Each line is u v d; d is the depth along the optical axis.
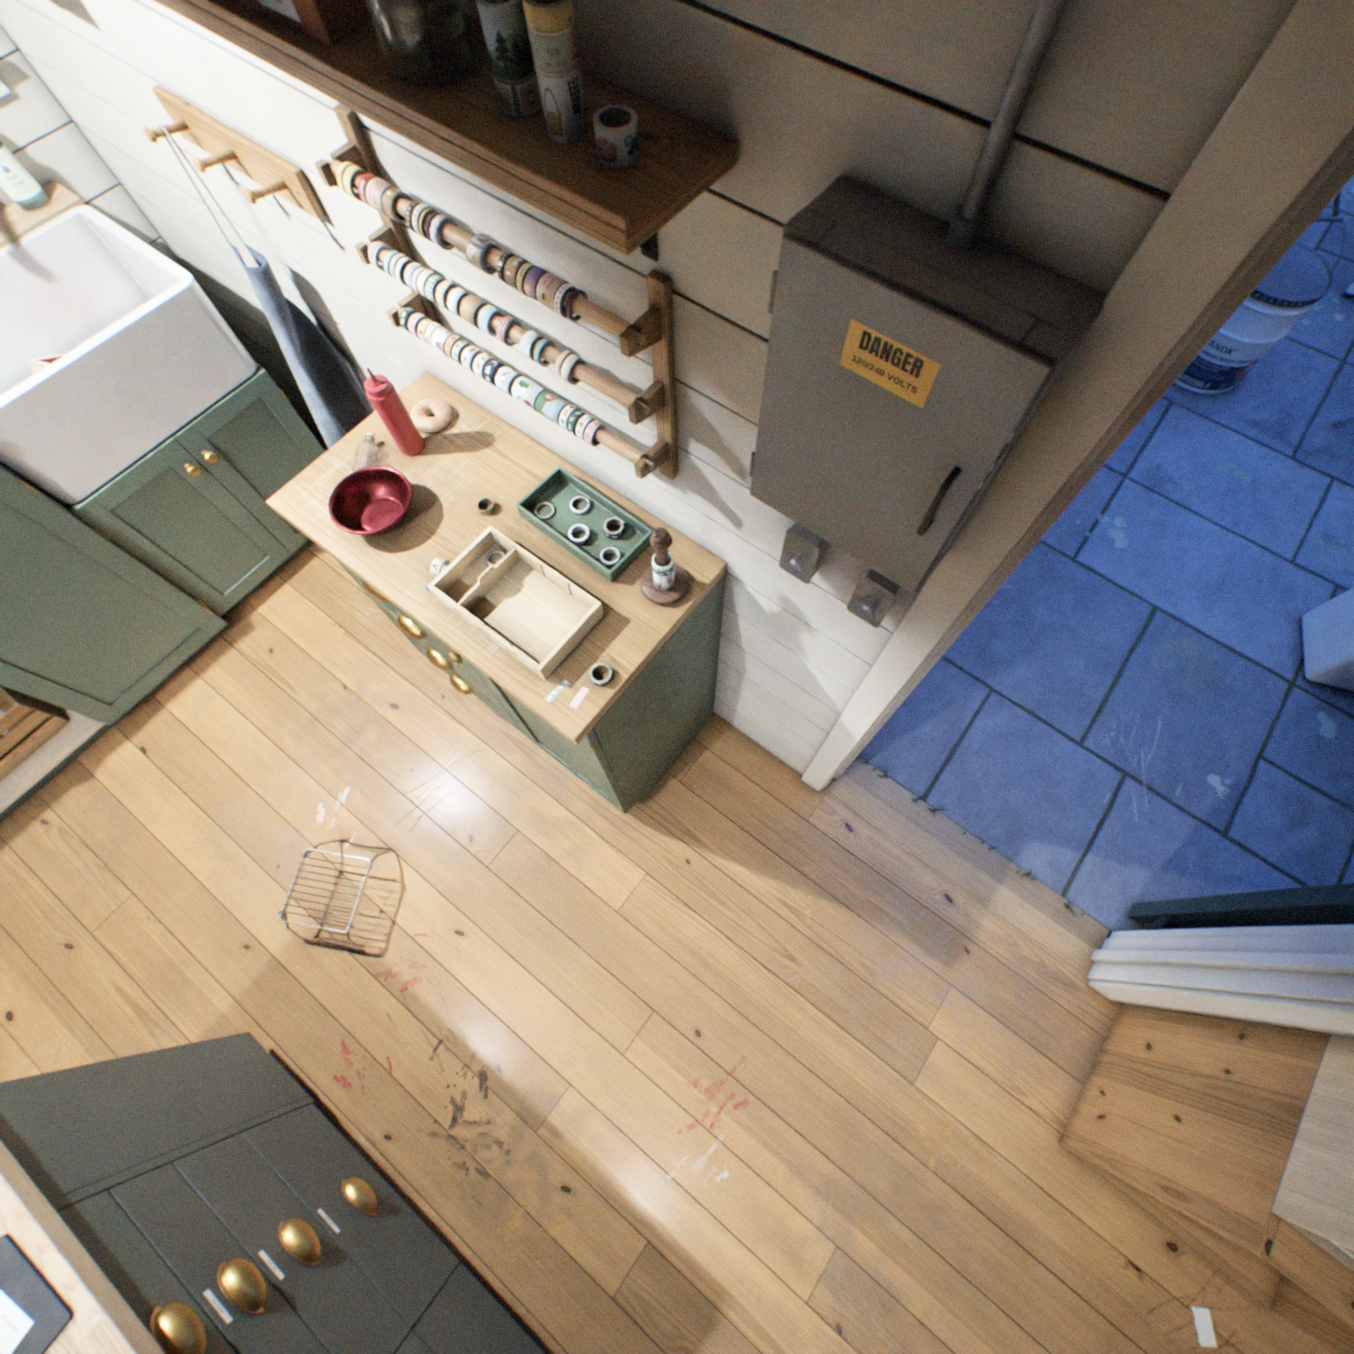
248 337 2.144
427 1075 1.722
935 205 0.559
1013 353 0.512
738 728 2.063
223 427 1.805
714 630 1.502
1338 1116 1.105
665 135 0.622
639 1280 1.563
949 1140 1.666
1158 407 2.573
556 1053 1.741
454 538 1.303
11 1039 1.758
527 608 1.239
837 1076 1.720
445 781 2.016
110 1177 1.075
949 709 2.102
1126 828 1.959
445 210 0.984
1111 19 0.416
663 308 0.834
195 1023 1.769
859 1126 1.678
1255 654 2.173
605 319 0.839
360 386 1.749
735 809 1.984
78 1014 1.778
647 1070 1.726
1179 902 1.679
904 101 0.516
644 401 0.947
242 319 2.029
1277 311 2.263
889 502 0.728
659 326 0.858
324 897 1.889
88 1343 0.849
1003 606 2.240
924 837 1.946
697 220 0.720
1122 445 2.503
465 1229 1.600
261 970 1.817
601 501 1.310
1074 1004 1.782
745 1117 1.686
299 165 1.147
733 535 1.192
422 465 1.371
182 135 1.294
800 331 0.624
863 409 0.650
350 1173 1.485
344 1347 1.108
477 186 0.907
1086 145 0.468
